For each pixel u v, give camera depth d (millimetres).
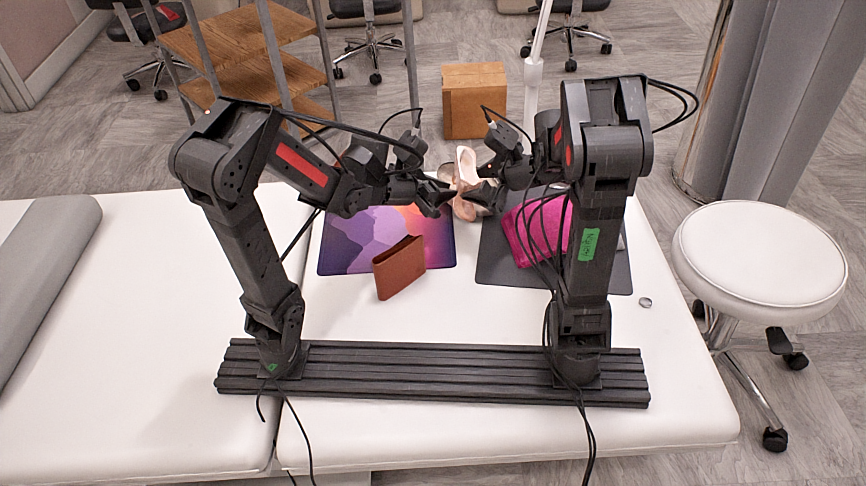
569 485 1406
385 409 888
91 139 2690
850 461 1409
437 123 2613
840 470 1395
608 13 3352
